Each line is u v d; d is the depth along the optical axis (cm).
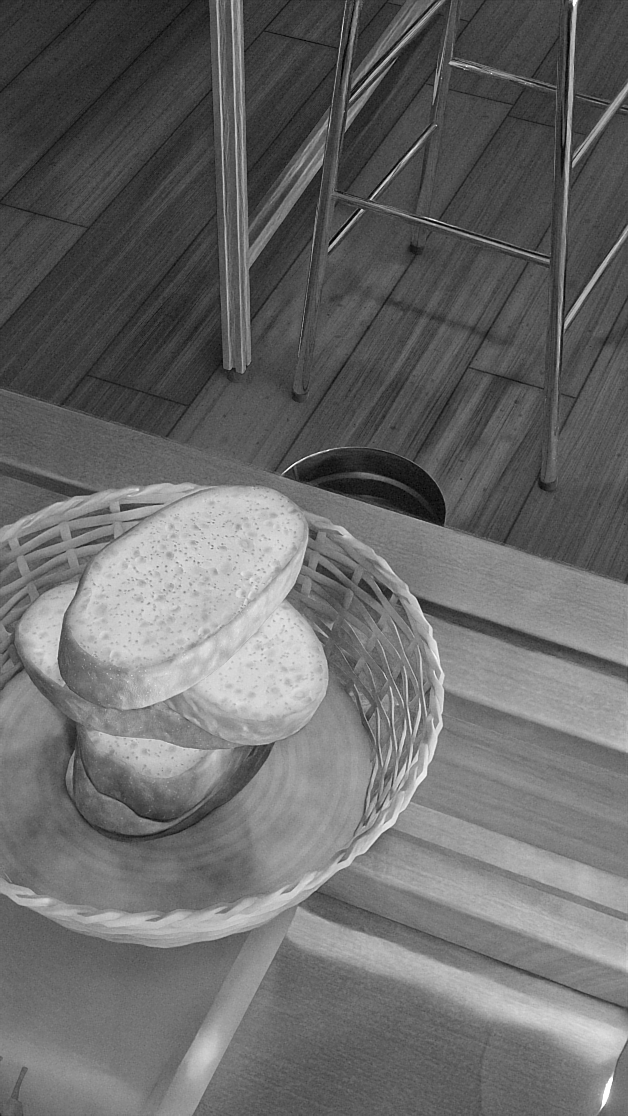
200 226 276.5
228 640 48.7
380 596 56.1
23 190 282.8
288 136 293.9
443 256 271.7
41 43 313.7
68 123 296.2
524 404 248.4
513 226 277.2
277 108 299.7
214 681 49.0
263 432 244.0
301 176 249.1
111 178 285.3
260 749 54.7
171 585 49.6
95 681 47.7
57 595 52.7
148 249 272.3
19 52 311.6
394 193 283.0
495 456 241.0
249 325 245.9
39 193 282.3
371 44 314.3
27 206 279.9
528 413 247.1
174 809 50.6
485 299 264.5
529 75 307.6
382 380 251.7
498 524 232.1
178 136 293.7
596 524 232.3
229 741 50.6
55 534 58.1
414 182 285.1
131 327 259.4
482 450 241.8
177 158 289.3
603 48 314.1
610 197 282.8
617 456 241.2
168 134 294.1
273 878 52.8
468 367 253.8
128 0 324.3
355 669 57.5
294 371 252.9
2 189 283.0
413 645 54.7
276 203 244.5
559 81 196.5
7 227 276.0
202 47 313.1
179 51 312.1
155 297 264.2
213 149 291.2
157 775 50.2
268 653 49.9
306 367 243.7
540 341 257.9
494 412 247.2
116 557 50.1
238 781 54.2
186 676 48.2
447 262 270.7
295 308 262.7
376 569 56.1
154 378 251.6
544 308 263.2
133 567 49.9
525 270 269.5
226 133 221.6
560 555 228.4
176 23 318.7
